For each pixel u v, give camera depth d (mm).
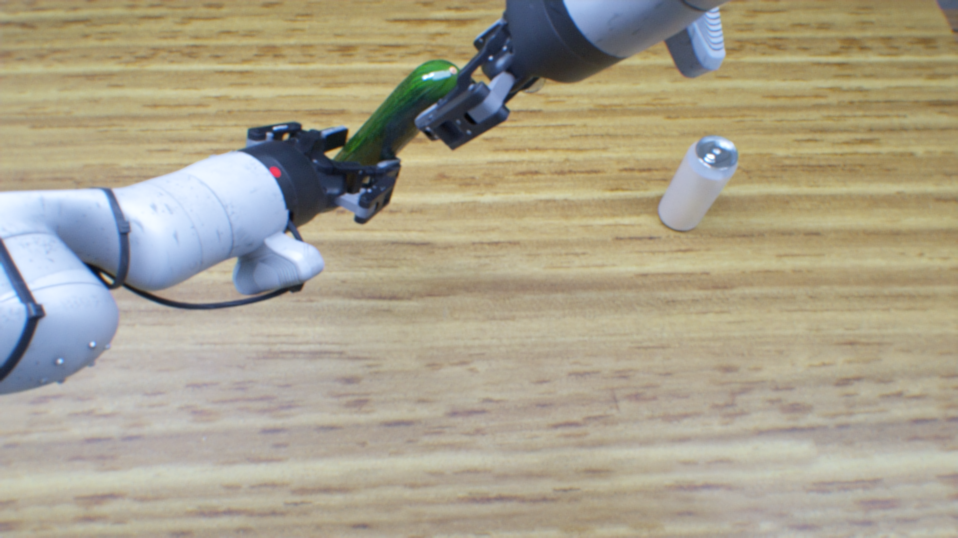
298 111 939
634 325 775
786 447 704
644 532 661
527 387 736
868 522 667
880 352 759
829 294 796
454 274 807
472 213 853
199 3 1052
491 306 786
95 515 666
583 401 728
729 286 801
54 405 723
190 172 375
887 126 931
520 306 786
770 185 878
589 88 964
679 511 671
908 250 828
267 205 401
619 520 666
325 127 924
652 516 668
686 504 674
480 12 1045
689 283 803
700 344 763
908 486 685
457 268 812
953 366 751
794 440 708
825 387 738
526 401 728
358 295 792
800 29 1030
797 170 891
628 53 287
